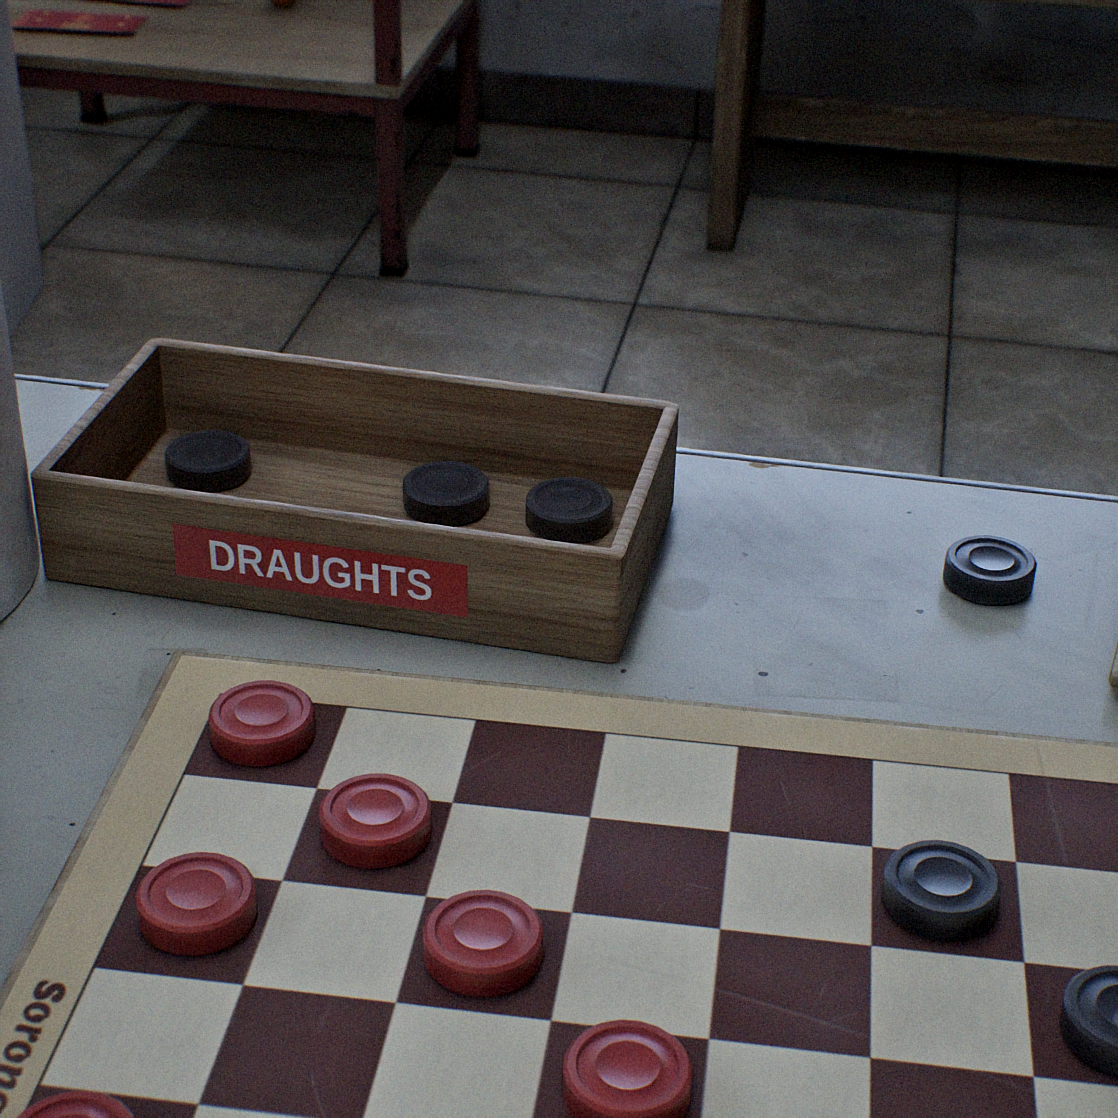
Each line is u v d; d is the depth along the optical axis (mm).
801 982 514
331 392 734
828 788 580
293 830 559
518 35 3031
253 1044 492
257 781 577
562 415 717
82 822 576
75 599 672
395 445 740
